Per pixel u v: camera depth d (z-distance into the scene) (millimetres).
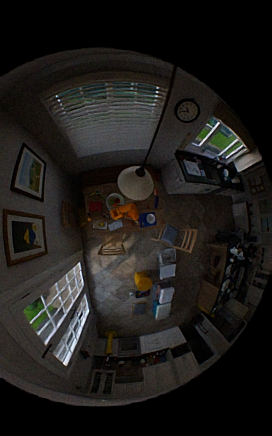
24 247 735
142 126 741
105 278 2252
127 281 2159
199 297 1543
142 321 2005
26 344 294
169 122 595
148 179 560
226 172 736
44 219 1074
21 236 718
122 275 2186
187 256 1890
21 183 721
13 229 635
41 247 977
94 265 2306
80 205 2401
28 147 709
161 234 1646
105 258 2267
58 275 1212
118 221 1491
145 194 640
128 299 2130
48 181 1208
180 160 1163
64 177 1735
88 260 2333
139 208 1443
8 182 571
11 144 489
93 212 1562
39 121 575
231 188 827
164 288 1746
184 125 529
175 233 1505
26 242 769
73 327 1144
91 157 1497
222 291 791
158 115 501
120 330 2101
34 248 865
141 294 2052
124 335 2061
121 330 2095
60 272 1278
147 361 893
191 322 1469
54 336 669
